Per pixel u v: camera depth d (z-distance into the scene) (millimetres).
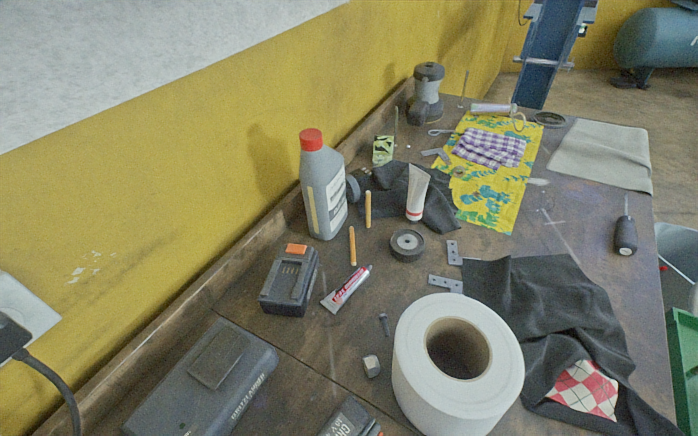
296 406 474
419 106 965
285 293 553
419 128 1013
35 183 360
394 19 974
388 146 868
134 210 460
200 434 409
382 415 463
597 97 3001
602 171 836
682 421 514
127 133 422
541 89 1351
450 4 1382
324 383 494
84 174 396
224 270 585
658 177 2193
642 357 515
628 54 2939
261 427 457
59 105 357
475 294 593
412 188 660
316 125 783
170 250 532
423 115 941
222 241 627
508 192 789
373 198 759
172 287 559
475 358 469
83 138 384
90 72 371
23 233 364
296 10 613
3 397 398
